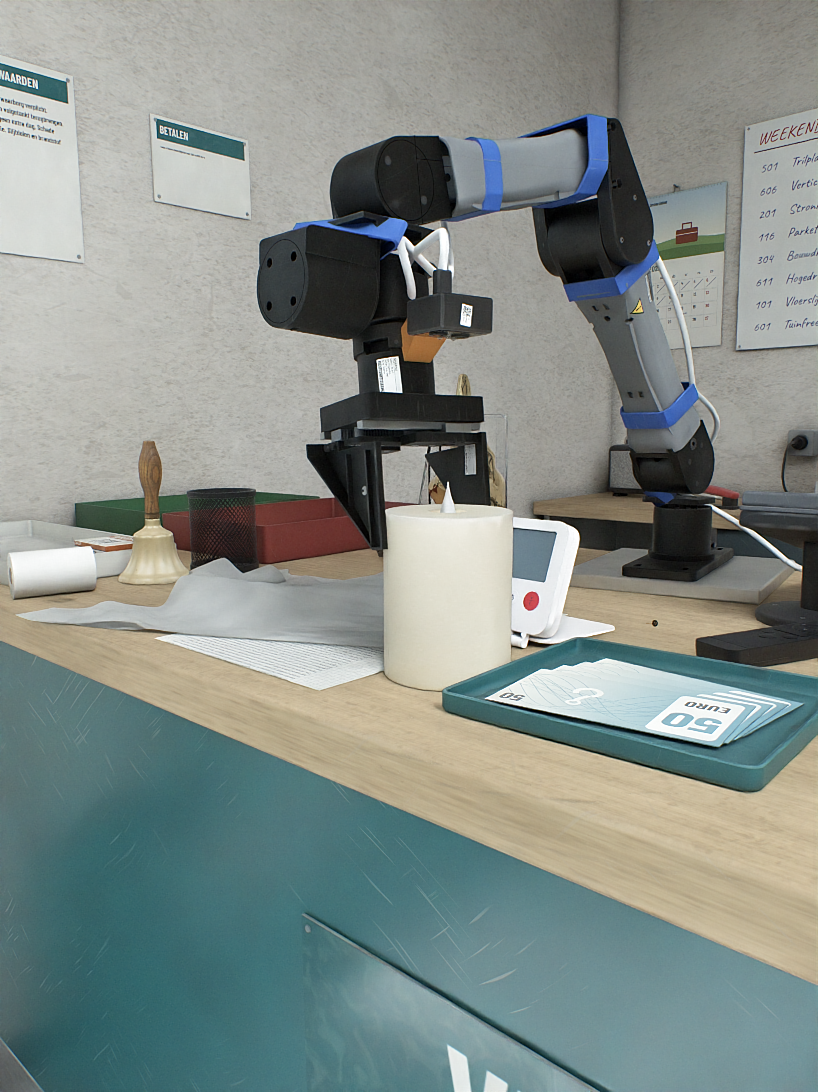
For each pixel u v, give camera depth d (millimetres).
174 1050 904
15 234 1352
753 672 554
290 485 1802
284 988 745
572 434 2562
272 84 1681
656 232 2541
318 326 568
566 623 721
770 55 2272
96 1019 1039
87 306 1451
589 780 415
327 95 1782
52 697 1025
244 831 762
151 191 1516
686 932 465
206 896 822
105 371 1484
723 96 2368
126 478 1530
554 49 2332
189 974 863
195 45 1554
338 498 596
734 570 902
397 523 554
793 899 321
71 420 1448
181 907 859
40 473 1418
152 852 890
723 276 2420
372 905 649
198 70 1562
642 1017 491
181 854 847
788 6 2228
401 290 598
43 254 1386
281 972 746
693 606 800
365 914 656
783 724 480
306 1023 720
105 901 984
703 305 2466
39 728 1064
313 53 1746
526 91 2260
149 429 1554
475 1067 584
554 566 655
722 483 2490
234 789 766
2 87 1319
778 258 2302
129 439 1528
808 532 664
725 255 2412
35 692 1060
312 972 706
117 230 1477
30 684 1068
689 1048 472
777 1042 436
